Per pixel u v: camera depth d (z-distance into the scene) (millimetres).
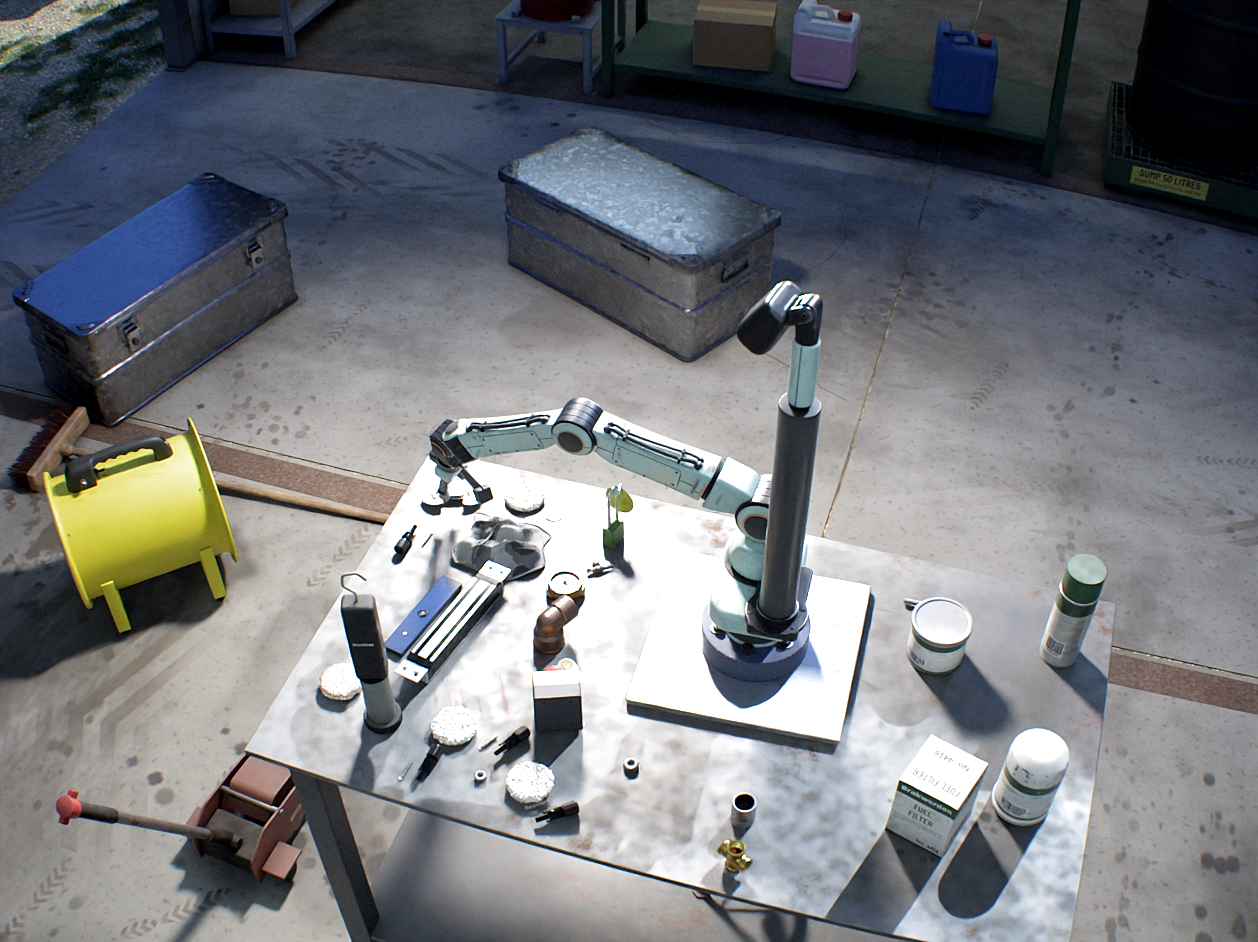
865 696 2081
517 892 2515
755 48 5041
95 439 3781
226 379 3977
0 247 4561
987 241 4532
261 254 4011
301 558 3444
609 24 5032
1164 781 2924
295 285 4328
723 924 2465
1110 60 5686
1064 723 2034
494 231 4545
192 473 3126
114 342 3685
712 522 2358
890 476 3673
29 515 3550
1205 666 3173
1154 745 3001
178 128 5162
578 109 5188
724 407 3879
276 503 3591
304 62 5563
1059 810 1916
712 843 1890
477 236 4524
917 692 2085
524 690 2091
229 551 3257
